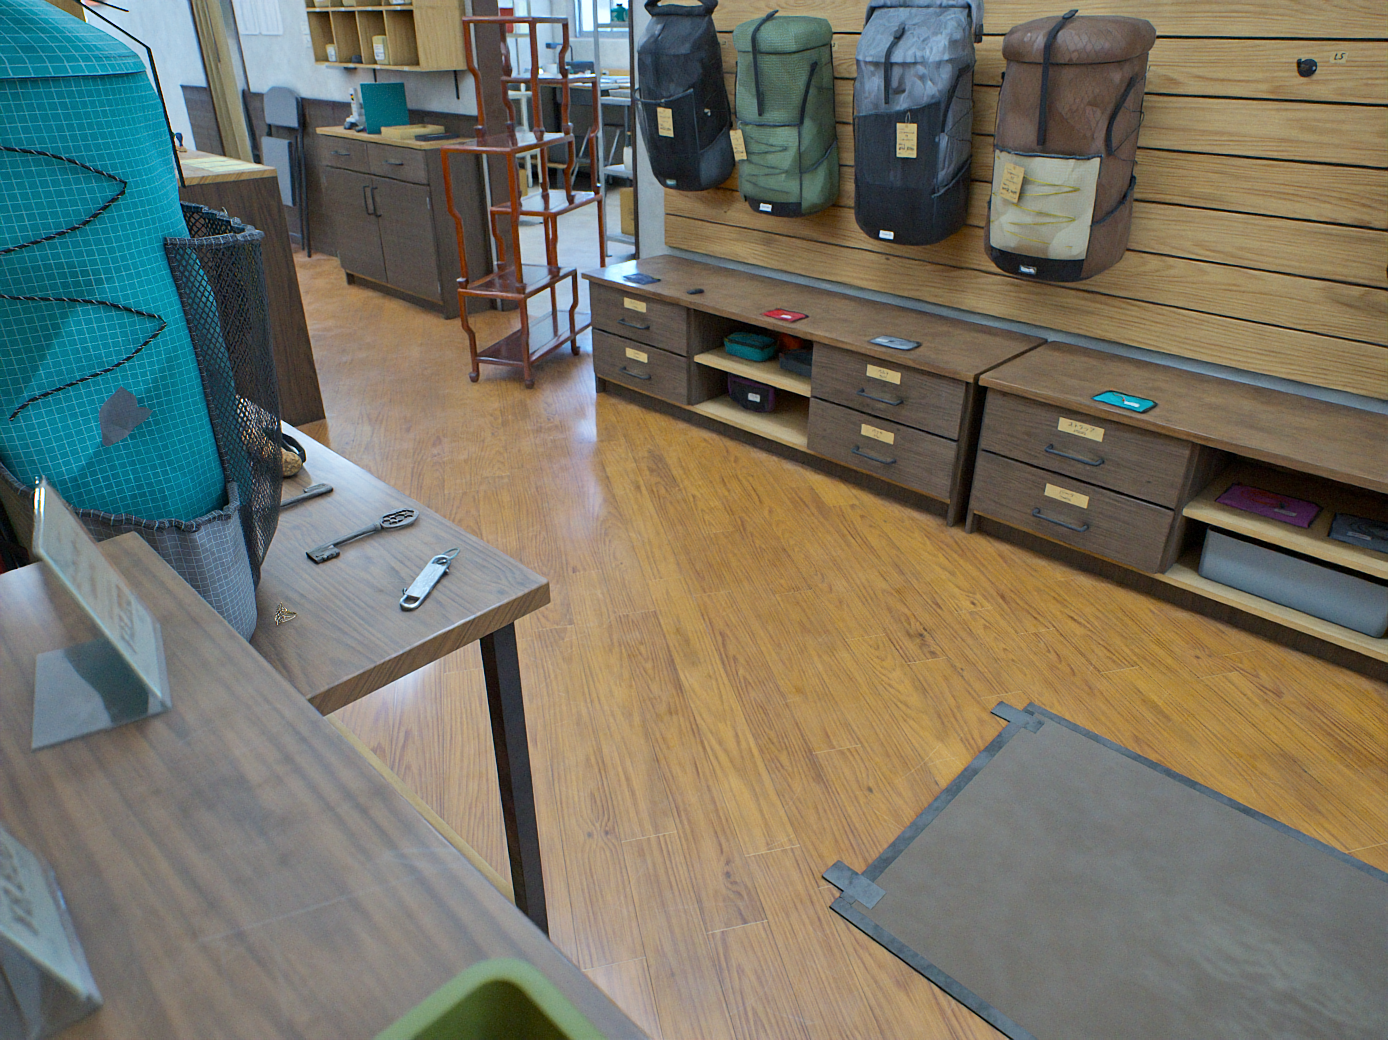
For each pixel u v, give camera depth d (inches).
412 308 181.56
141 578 19.44
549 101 329.95
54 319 27.10
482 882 12.58
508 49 138.47
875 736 72.62
